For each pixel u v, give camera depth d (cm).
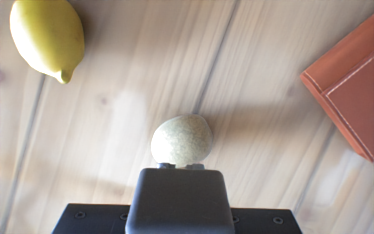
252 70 28.0
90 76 27.9
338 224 31.1
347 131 27.0
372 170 30.0
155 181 11.5
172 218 9.7
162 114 28.7
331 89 25.9
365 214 30.9
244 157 29.6
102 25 27.1
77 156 29.3
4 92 28.1
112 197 30.2
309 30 27.4
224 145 29.3
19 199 30.1
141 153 29.3
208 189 11.2
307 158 29.7
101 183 29.9
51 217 30.5
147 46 27.5
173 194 10.8
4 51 27.4
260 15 27.1
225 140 29.2
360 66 25.6
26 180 29.7
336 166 29.9
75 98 28.3
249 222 13.1
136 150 29.3
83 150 29.2
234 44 27.6
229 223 9.6
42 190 29.9
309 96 28.5
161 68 27.9
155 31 27.2
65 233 12.1
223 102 28.5
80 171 29.6
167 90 28.2
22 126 28.7
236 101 28.5
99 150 29.2
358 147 28.9
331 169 29.9
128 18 27.0
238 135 29.2
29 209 30.3
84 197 30.1
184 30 27.3
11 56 27.5
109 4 26.8
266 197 30.4
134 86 28.1
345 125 26.5
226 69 28.0
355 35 25.8
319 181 30.2
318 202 30.6
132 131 28.9
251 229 12.7
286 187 30.2
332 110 26.4
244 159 29.6
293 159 29.7
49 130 28.8
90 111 28.5
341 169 30.0
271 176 30.0
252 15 27.1
